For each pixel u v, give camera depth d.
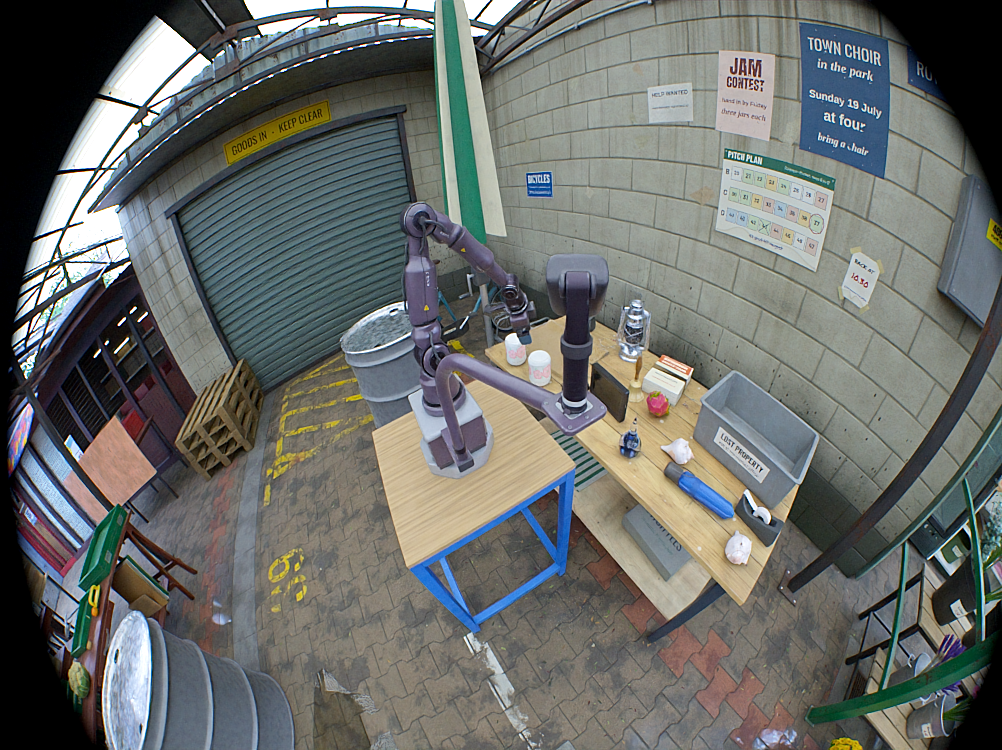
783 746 0.566
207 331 2.112
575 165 1.762
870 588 0.851
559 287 0.248
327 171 2.239
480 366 0.411
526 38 1.186
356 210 2.713
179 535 1.525
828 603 0.935
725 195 1.042
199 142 1.030
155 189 0.900
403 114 2.299
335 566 1.481
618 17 0.800
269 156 1.718
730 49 0.544
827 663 0.729
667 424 0.951
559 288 0.248
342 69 1.437
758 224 0.970
